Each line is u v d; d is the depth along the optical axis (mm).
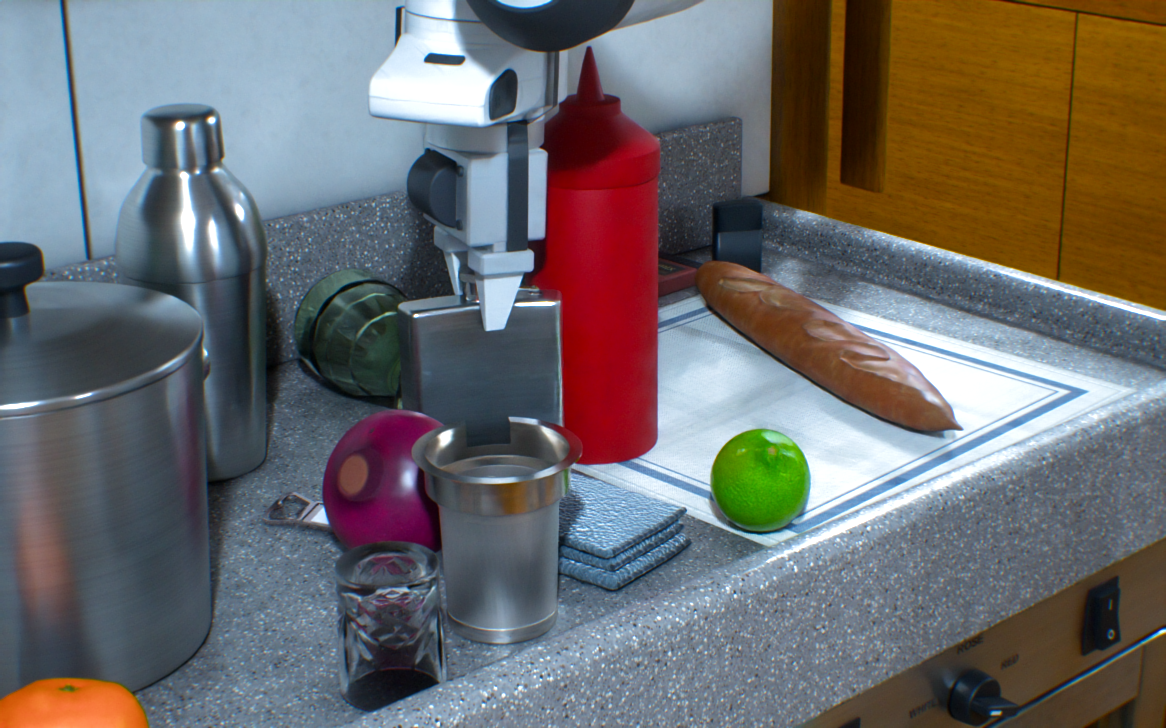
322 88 1267
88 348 837
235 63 1218
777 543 951
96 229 1185
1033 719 1158
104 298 894
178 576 880
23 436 802
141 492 844
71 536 827
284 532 1039
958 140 2833
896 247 1426
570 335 1091
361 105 1291
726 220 1437
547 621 926
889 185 2961
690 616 892
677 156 1476
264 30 1226
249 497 1083
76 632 845
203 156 1047
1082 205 2688
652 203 1084
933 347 1299
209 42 1202
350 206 1289
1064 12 2632
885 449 1134
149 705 867
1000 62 2738
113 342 846
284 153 1261
